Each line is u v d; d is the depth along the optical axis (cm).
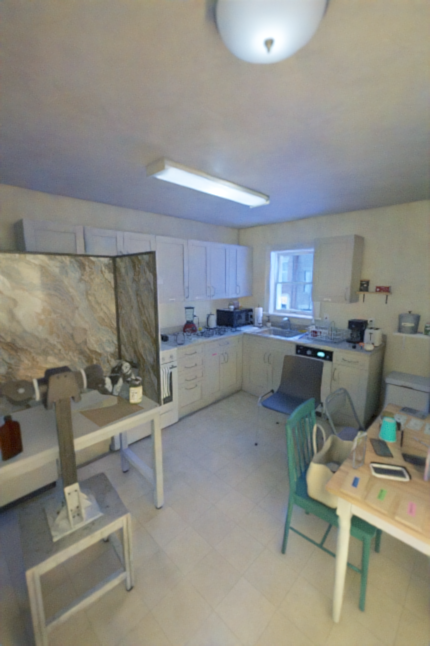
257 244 425.7
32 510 143.1
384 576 155.2
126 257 200.5
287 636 129.3
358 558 165.1
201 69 102.9
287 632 130.8
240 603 142.4
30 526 133.9
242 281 422.1
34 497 211.2
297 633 130.4
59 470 235.7
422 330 293.2
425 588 149.2
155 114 131.3
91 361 211.5
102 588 137.1
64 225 236.5
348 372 292.6
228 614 137.8
